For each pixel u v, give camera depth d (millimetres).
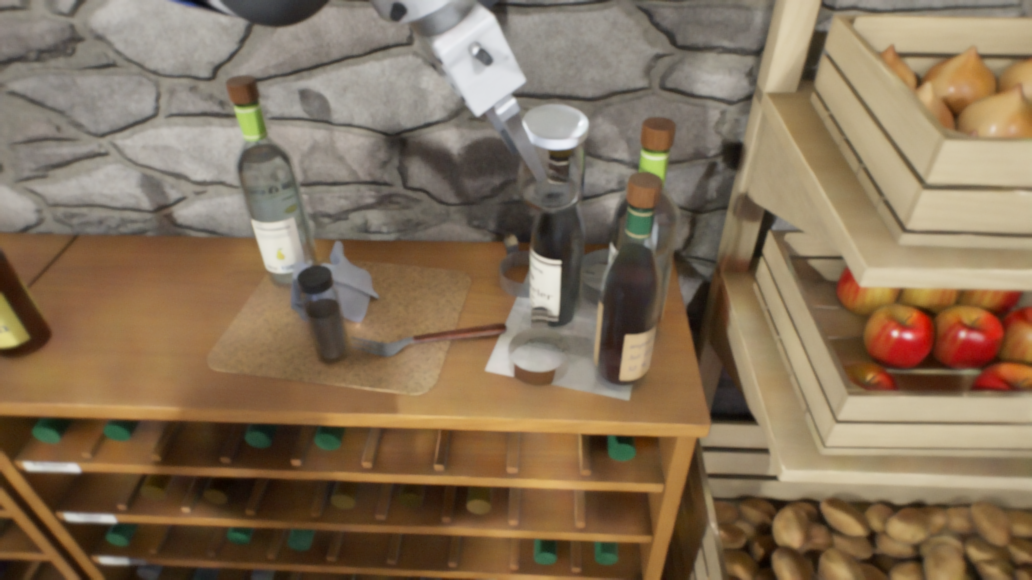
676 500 875
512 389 803
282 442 921
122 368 839
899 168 579
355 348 857
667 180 962
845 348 859
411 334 876
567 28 832
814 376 764
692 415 769
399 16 470
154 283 969
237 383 817
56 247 1042
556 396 794
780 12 773
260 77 894
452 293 939
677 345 856
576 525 949
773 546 1247
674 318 896
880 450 740
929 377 819
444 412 777
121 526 1046
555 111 647
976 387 755
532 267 831
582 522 945
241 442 922
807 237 908
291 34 855
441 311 910
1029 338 796
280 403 791
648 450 902
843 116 703
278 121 934
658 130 682
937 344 825
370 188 996
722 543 1262
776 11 787
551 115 642
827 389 730
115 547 1076
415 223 1033
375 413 778
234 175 994
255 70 888
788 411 797
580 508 962
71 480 1019
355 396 798
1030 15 795
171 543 1080
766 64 819
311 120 930
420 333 877
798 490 1365
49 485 973
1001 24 724
